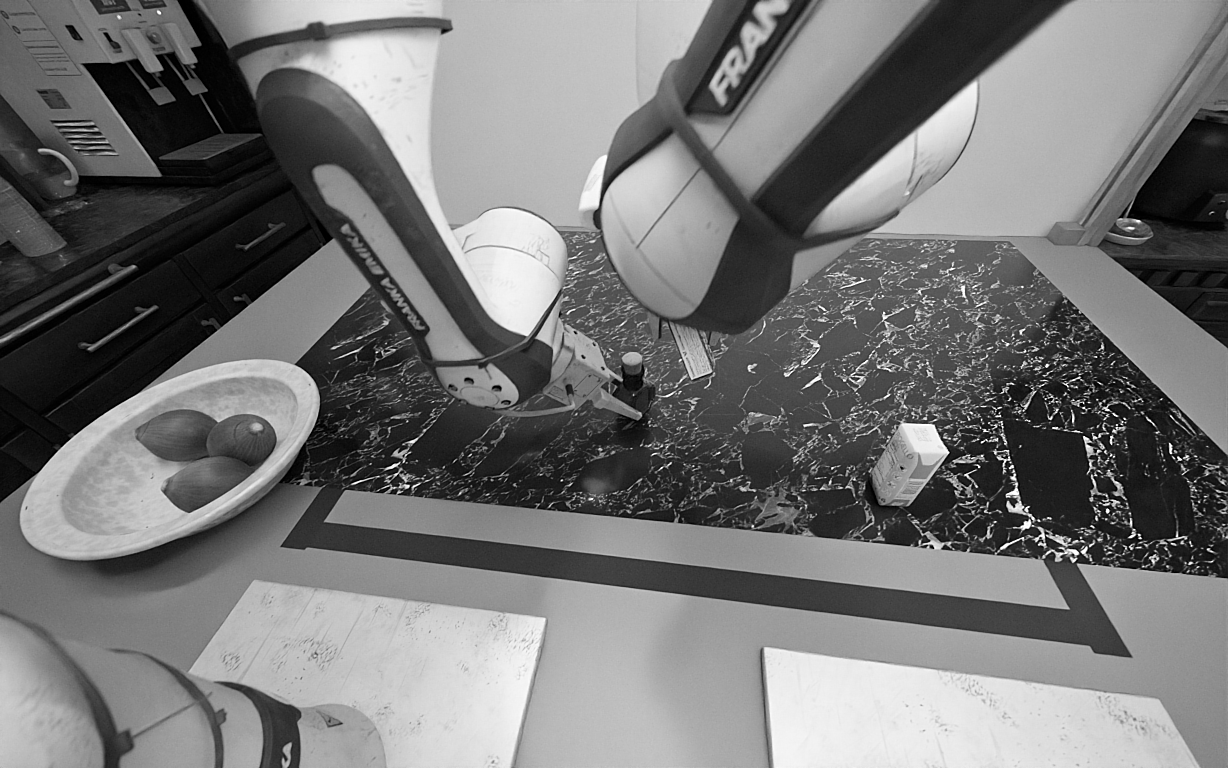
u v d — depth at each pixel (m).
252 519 0.553
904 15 0.089
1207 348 0.705
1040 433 0.599
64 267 0.982
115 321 1.082
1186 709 0.385
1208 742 0.369
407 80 0.222
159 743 0.205
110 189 1.324
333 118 0.204
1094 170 0.880
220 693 0.262
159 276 1.165
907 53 0.091
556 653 0.435
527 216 0.386
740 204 0.134
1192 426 0.597
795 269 0.175
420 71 0.229
